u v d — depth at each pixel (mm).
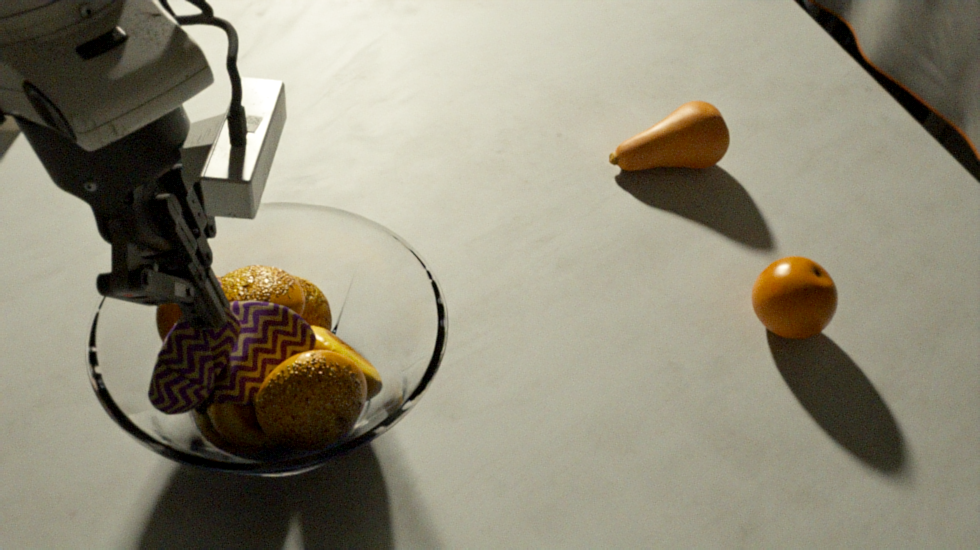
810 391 736
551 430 688
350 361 592
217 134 447
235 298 608
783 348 766
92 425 657
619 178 907
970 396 746
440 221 841
